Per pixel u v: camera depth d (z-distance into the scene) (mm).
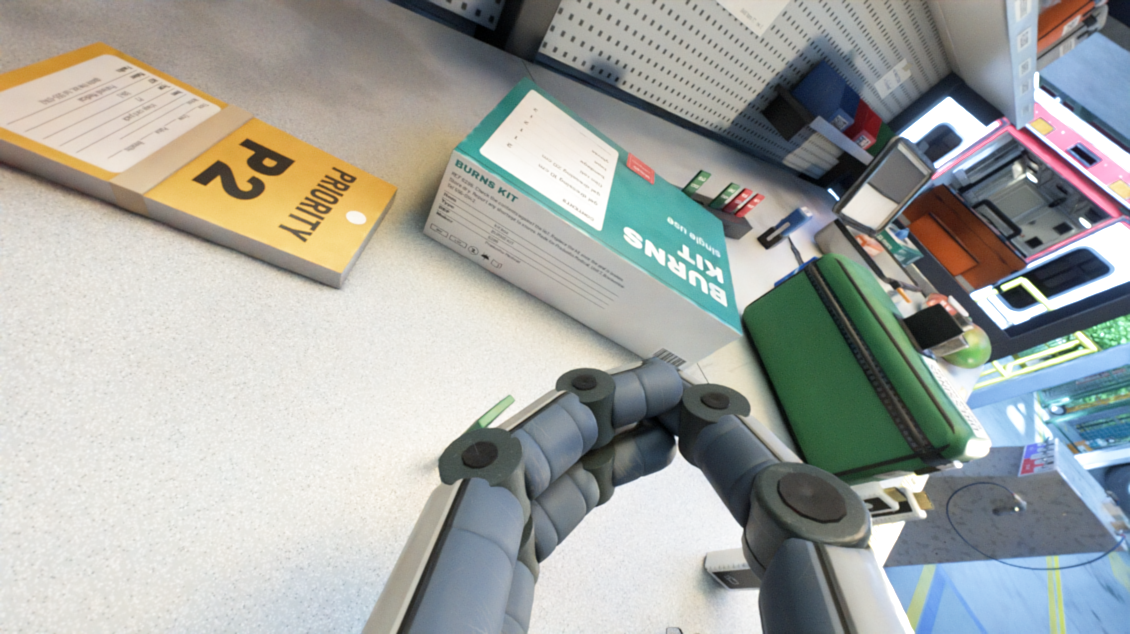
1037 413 6164
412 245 253
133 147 179
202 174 189
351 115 289
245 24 283
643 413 86
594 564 202
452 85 390
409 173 288
